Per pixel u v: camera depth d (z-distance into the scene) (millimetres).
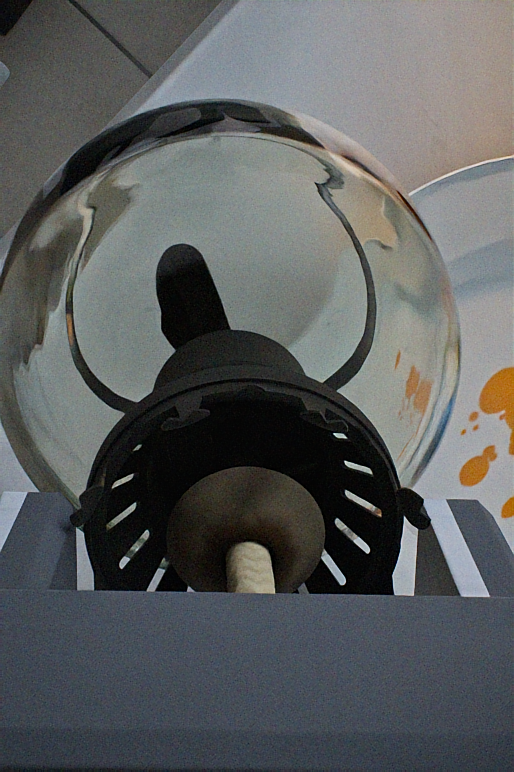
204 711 113
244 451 211
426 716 113
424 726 112
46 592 131
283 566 190
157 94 521
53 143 1253
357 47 532
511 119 552
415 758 110
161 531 213
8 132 1243
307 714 113
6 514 185
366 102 538
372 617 128
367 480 206
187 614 128
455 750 111
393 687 117
